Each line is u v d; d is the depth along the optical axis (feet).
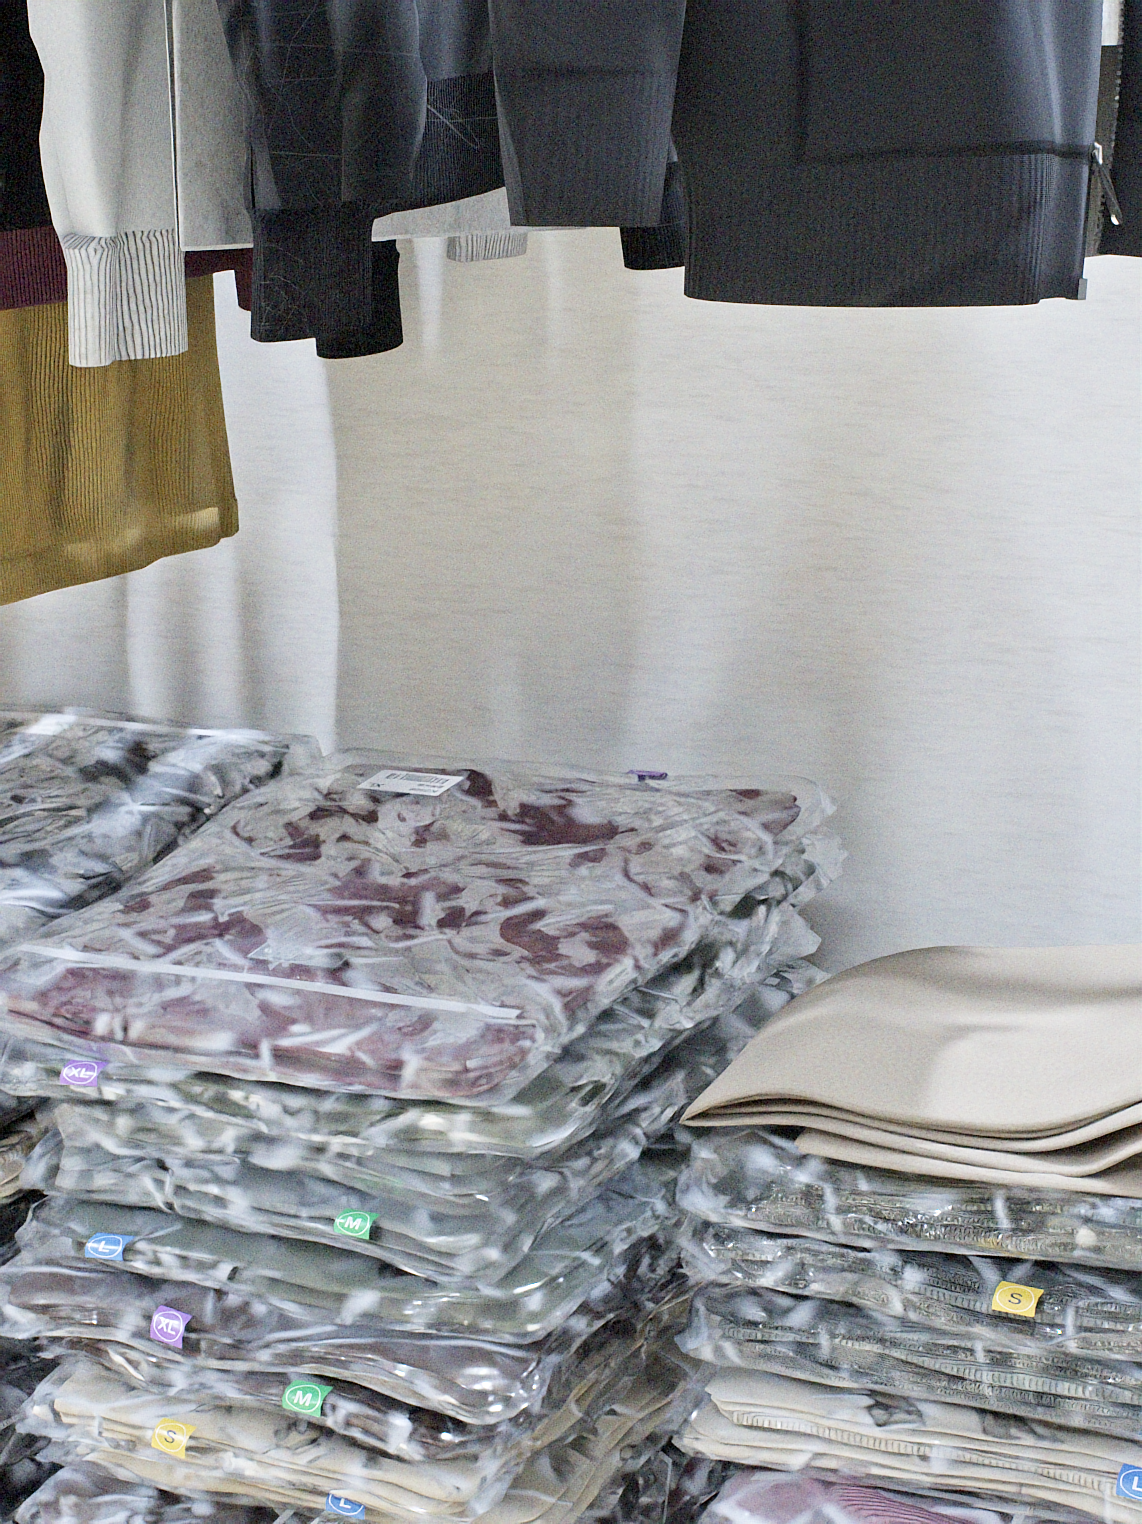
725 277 5.048
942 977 5.630
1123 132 5.144
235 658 7.190
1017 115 4.827
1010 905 6.549
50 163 5.107
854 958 6.708
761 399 6.579
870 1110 5.202
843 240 4.966
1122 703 6.381
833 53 4.916
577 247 6.686
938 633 6.512
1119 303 6.247
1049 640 6.420
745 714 6.713
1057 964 5.707
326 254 5.054
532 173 4.717
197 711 7.254
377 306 6.575
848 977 5.687
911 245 4.921
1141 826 6.409
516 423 6.812
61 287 5.933
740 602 6.675
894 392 6.462
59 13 5.012
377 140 5.158
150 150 5.236
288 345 7.000
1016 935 6.555
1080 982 5.614
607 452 6.738
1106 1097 5.123
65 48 5.024
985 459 6.409
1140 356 6.248
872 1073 5.277
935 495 6.464
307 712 7.139
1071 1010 5.448
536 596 6.862
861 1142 5.209
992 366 6.371
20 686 7.436
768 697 6.686
